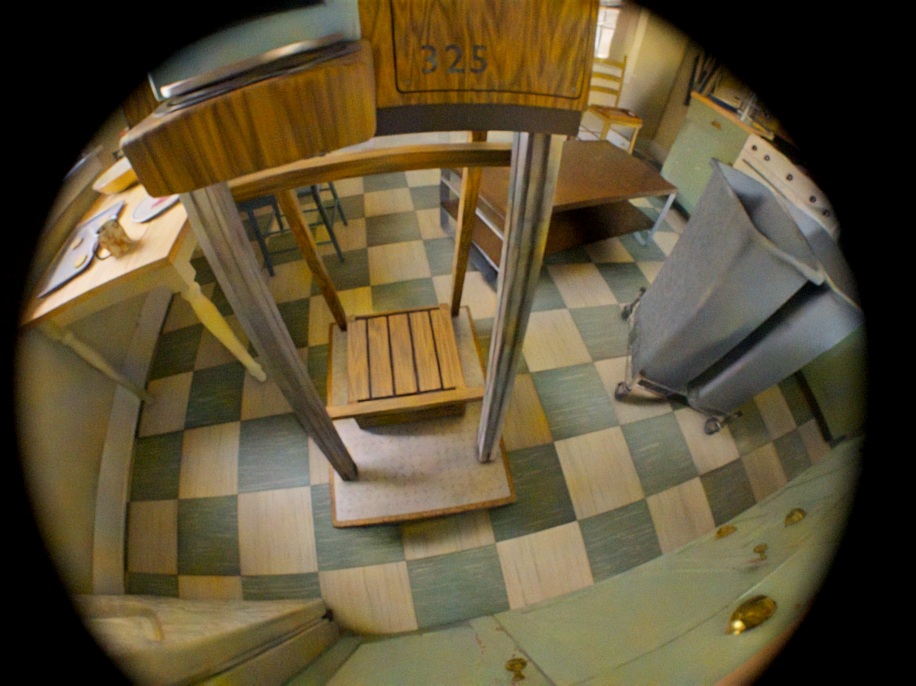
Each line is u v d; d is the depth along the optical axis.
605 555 1.001
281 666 0.496
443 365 0.964
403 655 0.611
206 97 0.108
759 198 0.711
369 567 0.991
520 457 1.172
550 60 0.213
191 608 0.593
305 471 1.137
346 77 0.121
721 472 1.120
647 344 1.093
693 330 0.836
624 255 1.717
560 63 0.215
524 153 0.331
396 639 0.749
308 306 1.497
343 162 0.351
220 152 0.131
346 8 0.122
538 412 1.254
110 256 0.616
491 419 0.786
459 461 0.992
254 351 1.379
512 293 0.498
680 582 0.579
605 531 1.041
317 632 0.723
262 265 1.648
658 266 1.692
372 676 0.493
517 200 0.386
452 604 0.940
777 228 0.648
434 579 0.978
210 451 1.157
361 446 1.010
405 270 1.604
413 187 1.993
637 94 2.046
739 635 0.248
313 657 0.645
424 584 0.970
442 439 1.024
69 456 0.779
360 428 1.029
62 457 0.743
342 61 0.120
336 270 1.610
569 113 0.262
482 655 0.535
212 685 0.298
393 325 1.030
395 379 0.941
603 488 1.113
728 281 0.650
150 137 0.108
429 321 1.050
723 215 0.653
